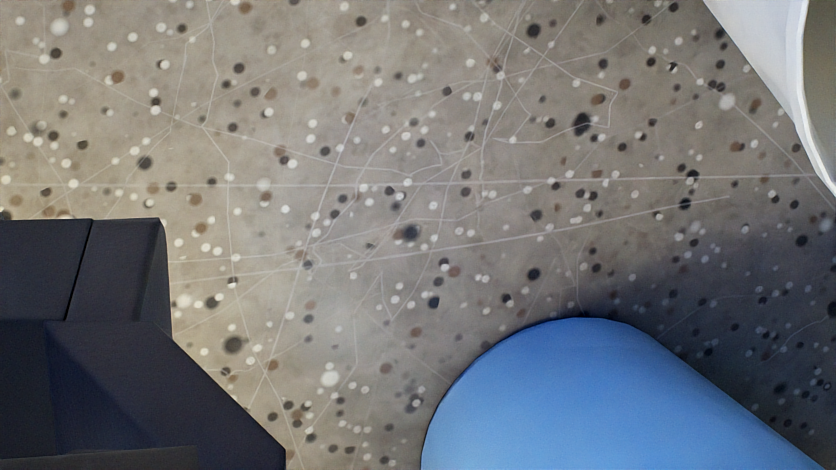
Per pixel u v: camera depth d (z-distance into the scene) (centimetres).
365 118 32.0
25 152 30.3
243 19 30.5
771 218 35.6
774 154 35.0
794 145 35.1
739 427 31.3
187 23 30.3
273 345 33.3
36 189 30.6
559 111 33.1
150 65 30.4
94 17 29.7
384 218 32.9
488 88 32.5
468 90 32.4
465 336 34.5
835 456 38.8
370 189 32.6
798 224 35.9
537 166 33.5
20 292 14.4
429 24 31.6
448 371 34.7
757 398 37.4
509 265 34.2
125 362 13.5
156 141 31.0
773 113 34.6
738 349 36.7
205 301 32.5
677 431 30.9
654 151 34.1
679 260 35.3
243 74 30.9
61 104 30.1
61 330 14.0
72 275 14.6
